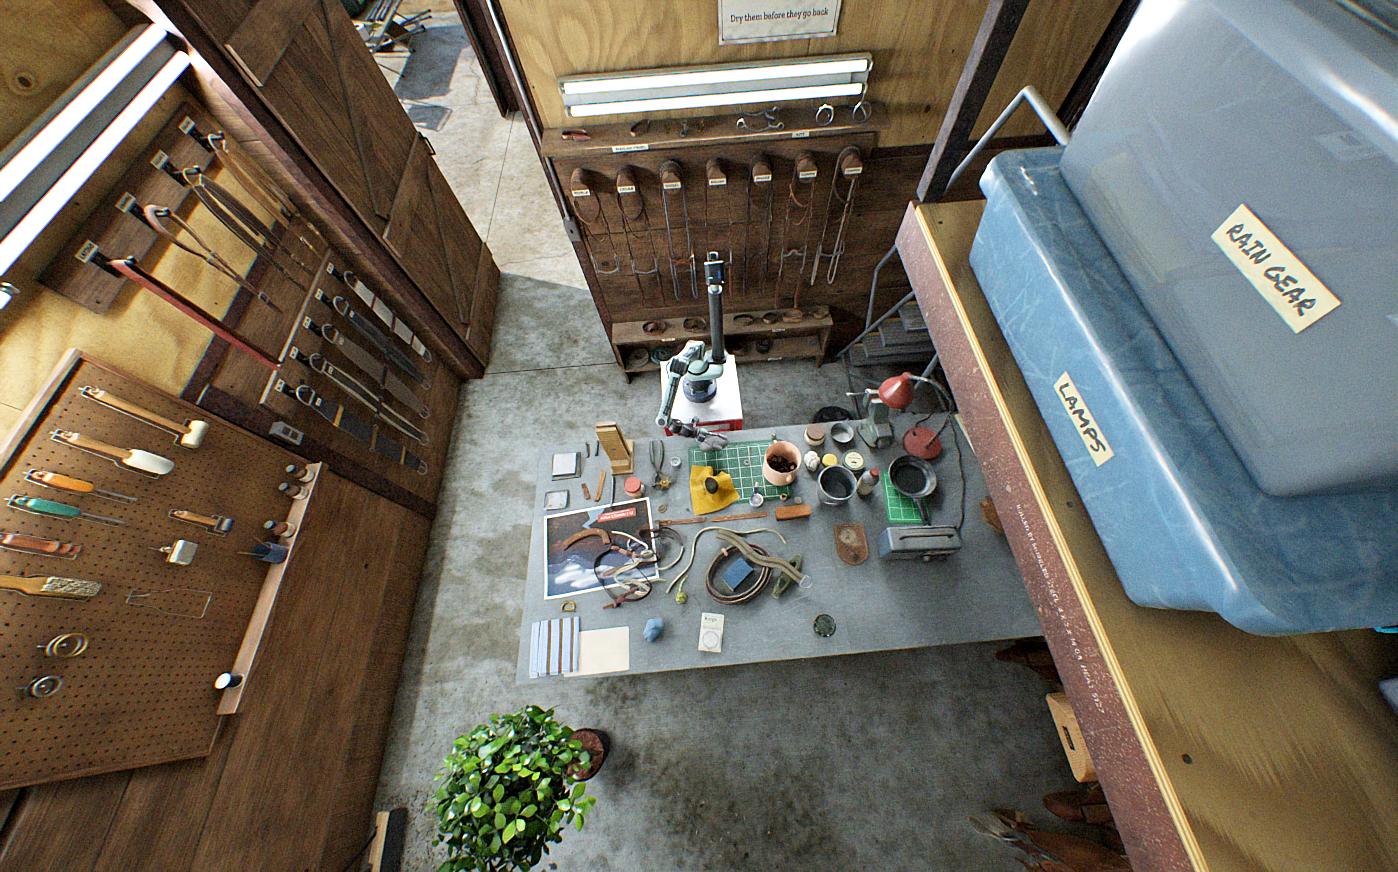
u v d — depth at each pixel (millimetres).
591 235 2300
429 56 5653
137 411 1401
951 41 1738
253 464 1763
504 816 1310
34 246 1252
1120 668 517
